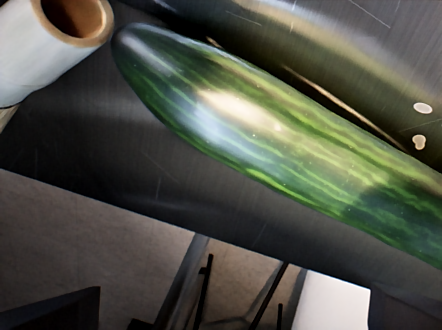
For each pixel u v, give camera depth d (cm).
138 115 27.0
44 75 21.1
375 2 20.5
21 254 261.4
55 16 22.5
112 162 29.9
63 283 275.5
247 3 21.4
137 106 26.5
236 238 33.1
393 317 11.5
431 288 33.3
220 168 28.7
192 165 29.0
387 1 20.4
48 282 277.5
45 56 20.1
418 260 31.5
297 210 30.2
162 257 241.3
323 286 161.3
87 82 26.0
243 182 29.2
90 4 21.9
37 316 9.2
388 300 11.8
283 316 260.9
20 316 9.2
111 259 250.2
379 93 23.5
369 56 22.2
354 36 21.7
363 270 33.2
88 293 11.3
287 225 31.3
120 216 224.0
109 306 285.2
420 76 22.5
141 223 225.0
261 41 22.6
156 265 247.1
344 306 154.8
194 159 28.6
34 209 231.3
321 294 159.5
